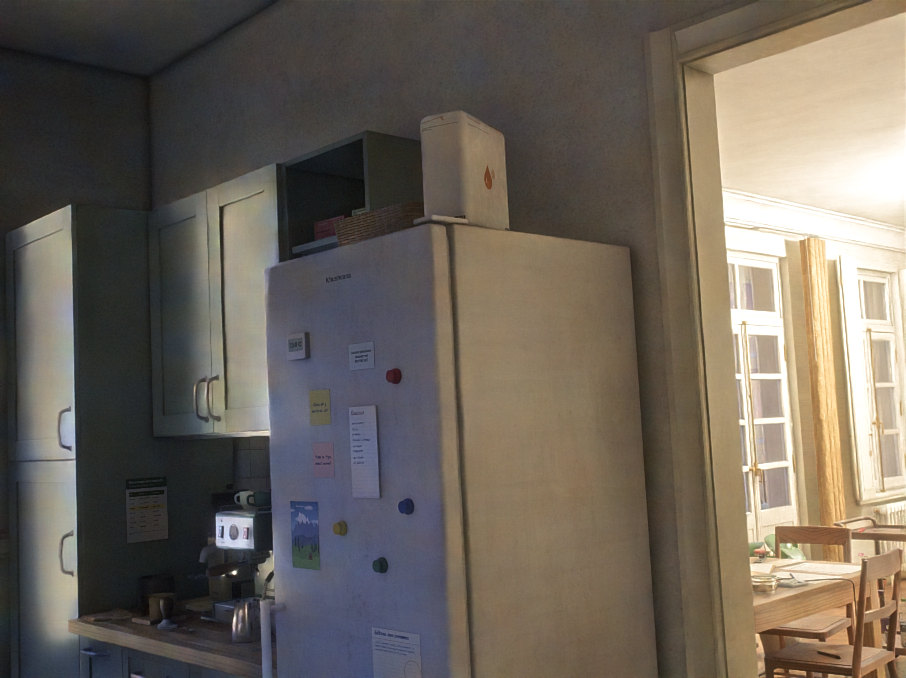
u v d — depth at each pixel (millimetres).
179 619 3177
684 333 2385
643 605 2387
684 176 2391
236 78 3850
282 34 3636
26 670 3637
